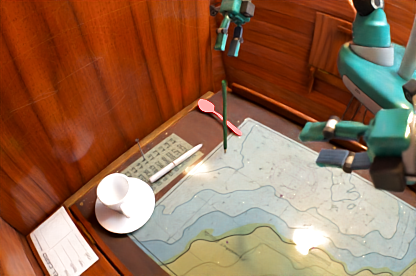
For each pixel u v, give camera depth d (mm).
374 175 207
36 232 396
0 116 275
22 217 371
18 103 295
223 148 516
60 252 373
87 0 306
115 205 378
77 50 341
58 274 342
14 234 344
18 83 281
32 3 237
